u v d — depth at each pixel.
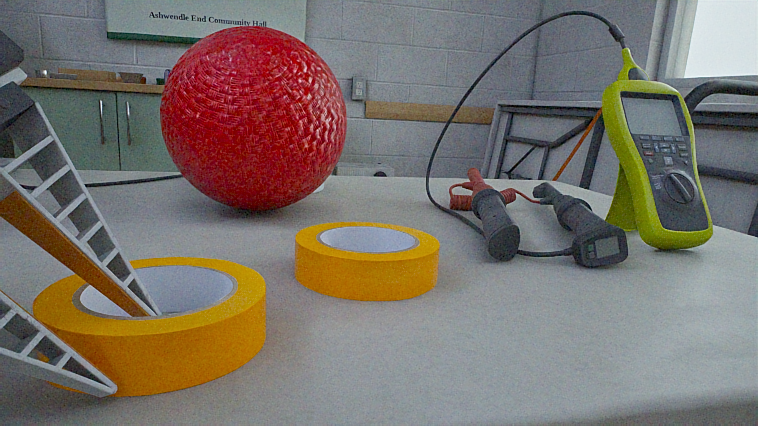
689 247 0.547
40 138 0.234
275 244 0.484
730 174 1.431
